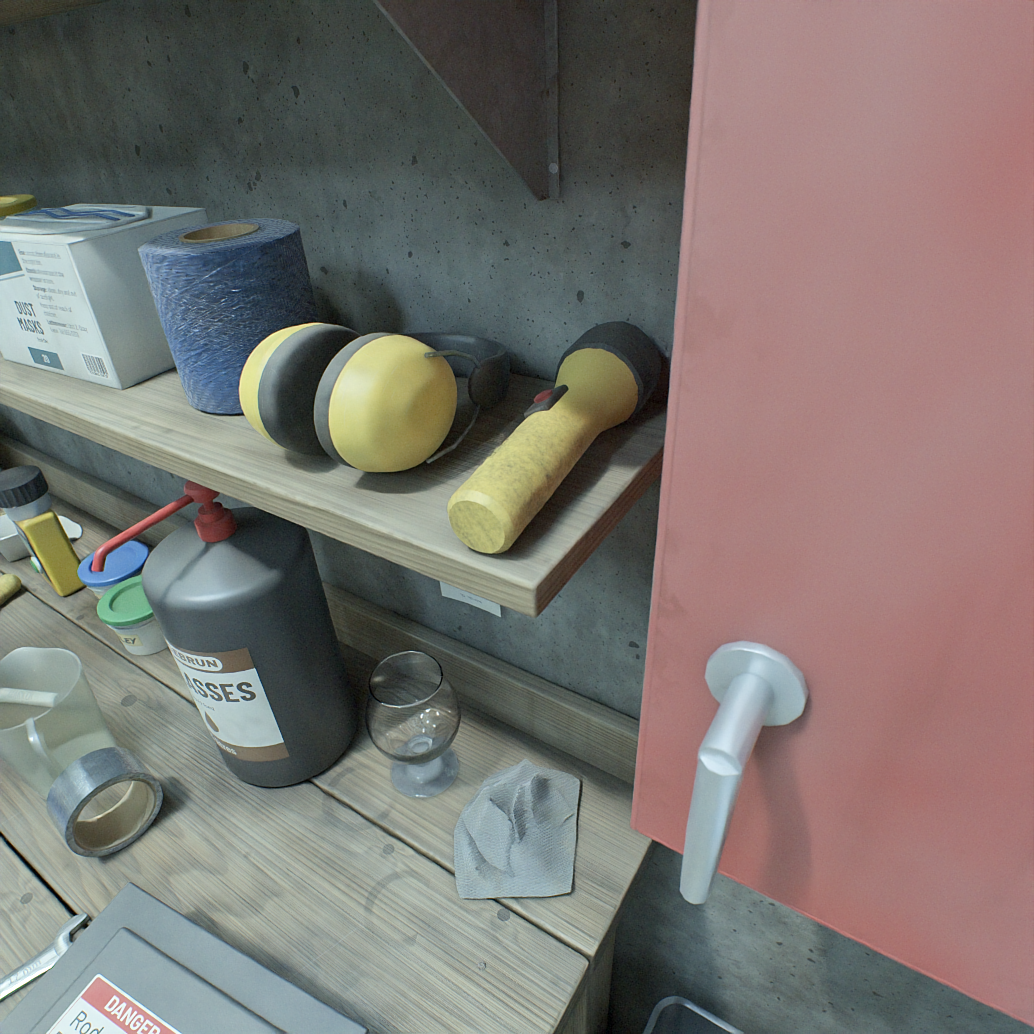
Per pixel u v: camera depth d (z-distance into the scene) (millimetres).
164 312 475
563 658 706
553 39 401
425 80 464
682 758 303
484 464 352
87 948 519
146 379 580
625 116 406
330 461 441
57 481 1222
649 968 965
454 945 589
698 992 922
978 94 139
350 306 616
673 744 301
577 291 484
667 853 785
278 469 436
